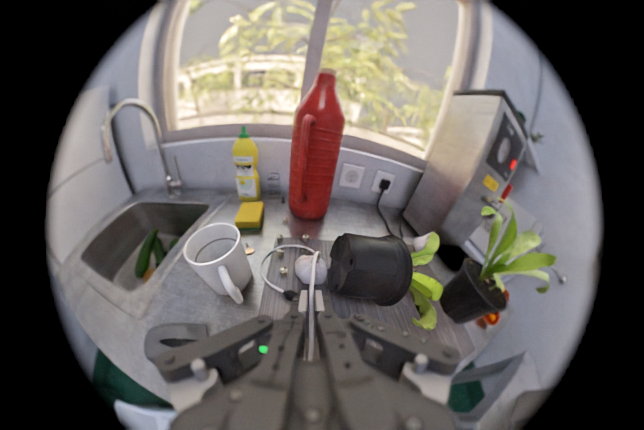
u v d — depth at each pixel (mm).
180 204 349
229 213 348
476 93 153
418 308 167
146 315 105
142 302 113
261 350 56
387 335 53
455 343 155
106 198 190
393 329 56
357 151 462
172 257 196
